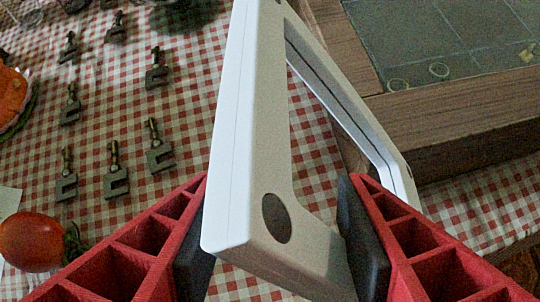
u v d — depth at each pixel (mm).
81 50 438
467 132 246
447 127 249
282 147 56
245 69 62
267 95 60
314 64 99
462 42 373
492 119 249
